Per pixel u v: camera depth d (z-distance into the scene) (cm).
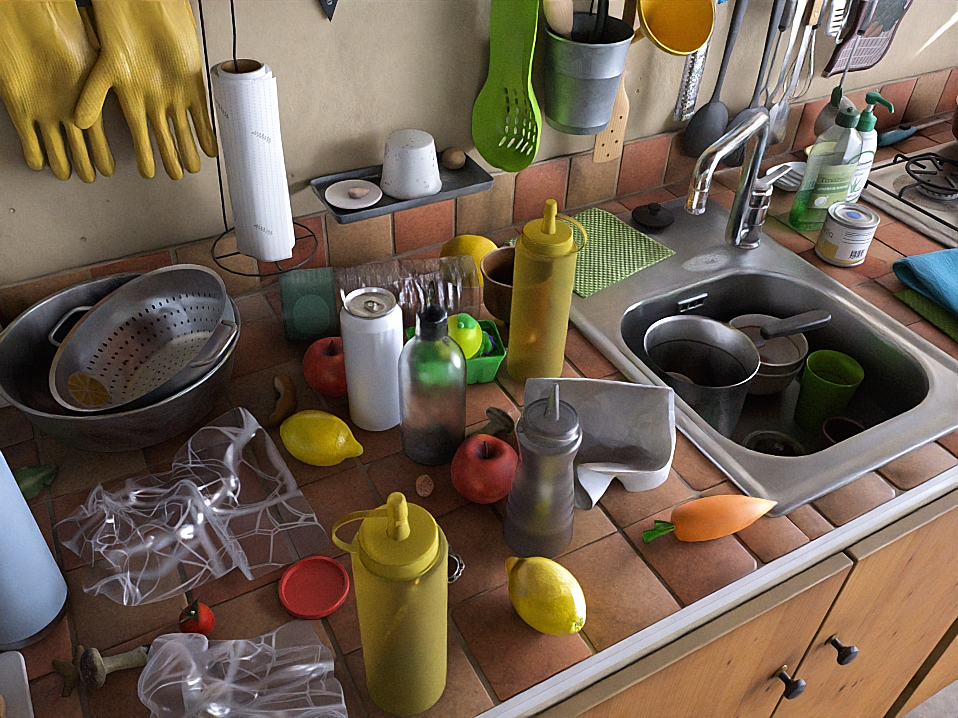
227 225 106.6
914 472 90.5
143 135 88.3
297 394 97.6
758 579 79.3
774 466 90.3
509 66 110.1
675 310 118.6
